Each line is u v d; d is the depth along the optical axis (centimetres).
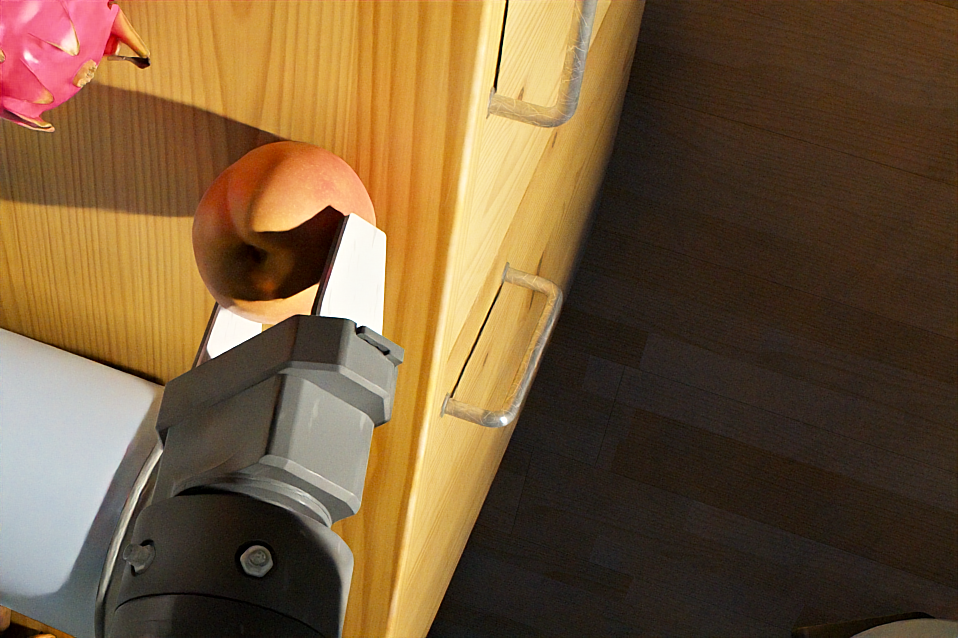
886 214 143.2
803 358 161.8
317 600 54.4
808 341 159.7
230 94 65.1
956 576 172.9
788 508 179.2
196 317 77.0
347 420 57.5
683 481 184.9
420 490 80.2
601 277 168.1
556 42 83.0
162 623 53.5
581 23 61.5
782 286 156.3
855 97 135.7
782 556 185.6
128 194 72.7
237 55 63.3
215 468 57.2
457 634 231.5
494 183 76.9
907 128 135.2
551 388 184.6
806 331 158.9
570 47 62.7
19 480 74.0
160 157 69.9
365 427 58.0
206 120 66.9
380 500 80.8
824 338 158.3
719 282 160.2
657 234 159.8
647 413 179.7
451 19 56.9
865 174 141.2
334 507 57.5
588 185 130.7
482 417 84.0
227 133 66.9
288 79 63.0
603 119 125.5
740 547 188.2
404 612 101.1
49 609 76.2
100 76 67.8
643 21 141.6
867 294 151.3
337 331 56.4
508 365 112.5
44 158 73.5
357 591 87.9
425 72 59.4
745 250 155.4
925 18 126.2
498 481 201.8
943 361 152.2
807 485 174.9
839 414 164.8
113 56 63.1
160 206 72.3
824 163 142.8
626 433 183.9
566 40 86.8
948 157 135.0
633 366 175.4
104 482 72.7
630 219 160.2
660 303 166.5
